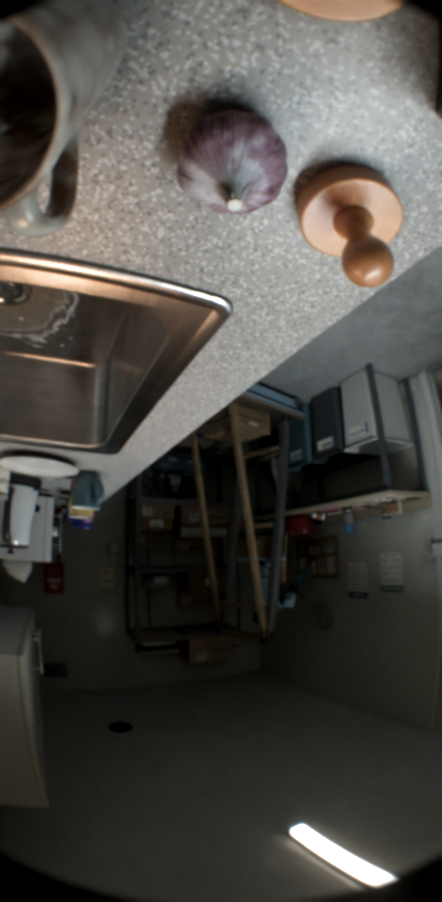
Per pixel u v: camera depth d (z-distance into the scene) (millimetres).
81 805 1013
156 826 941
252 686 2946
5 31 55
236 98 118
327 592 2824
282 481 2373
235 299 278
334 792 1169
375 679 2144
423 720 1658
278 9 68
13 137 95
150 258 230
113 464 828
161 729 2038
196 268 242
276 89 112
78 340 616
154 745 1789
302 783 1307
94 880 485
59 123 60
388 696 1989
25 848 560
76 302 511
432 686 1708
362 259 156
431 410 2158
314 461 2598
